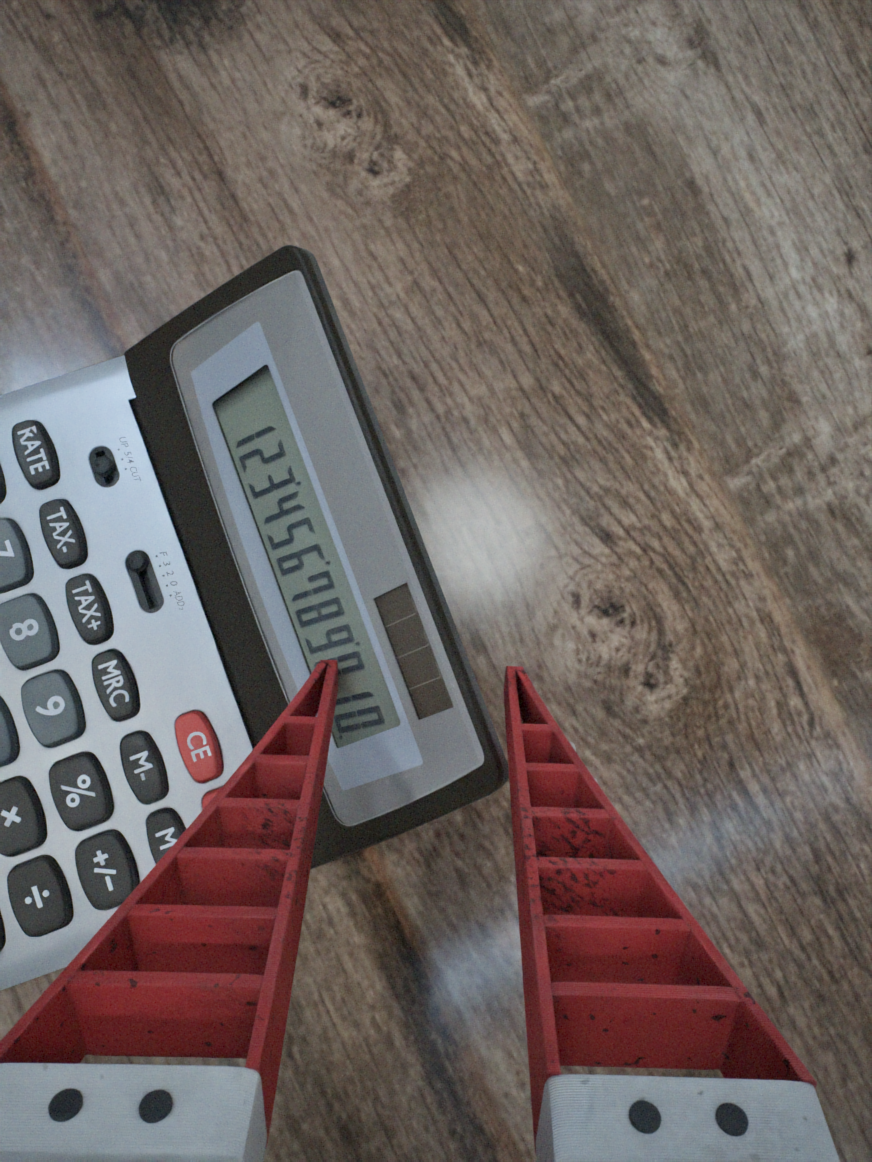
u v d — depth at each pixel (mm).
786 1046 143
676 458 297
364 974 266
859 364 309
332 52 304
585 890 177
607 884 176
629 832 182
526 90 309
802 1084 138
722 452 299
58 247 285
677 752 284
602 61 314
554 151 307
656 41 317
